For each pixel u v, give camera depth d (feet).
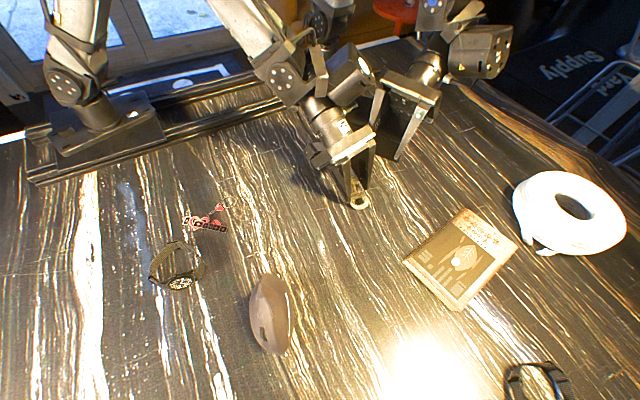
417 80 1.438
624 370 1.282
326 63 1.406
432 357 1.266
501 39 1.247
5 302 1.291
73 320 1.265
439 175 1.911
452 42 1.340
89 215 1.575
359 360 1.241
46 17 1.191
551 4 11.925
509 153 2.081
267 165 1.870
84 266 1.408
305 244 1.552
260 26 1.153
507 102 2.461
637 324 1.407
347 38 7.064
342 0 1.860
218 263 1.459
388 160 1.964
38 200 1.611
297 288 1.409
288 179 1.811
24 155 1.794
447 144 2.098
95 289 1.347
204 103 2.203
